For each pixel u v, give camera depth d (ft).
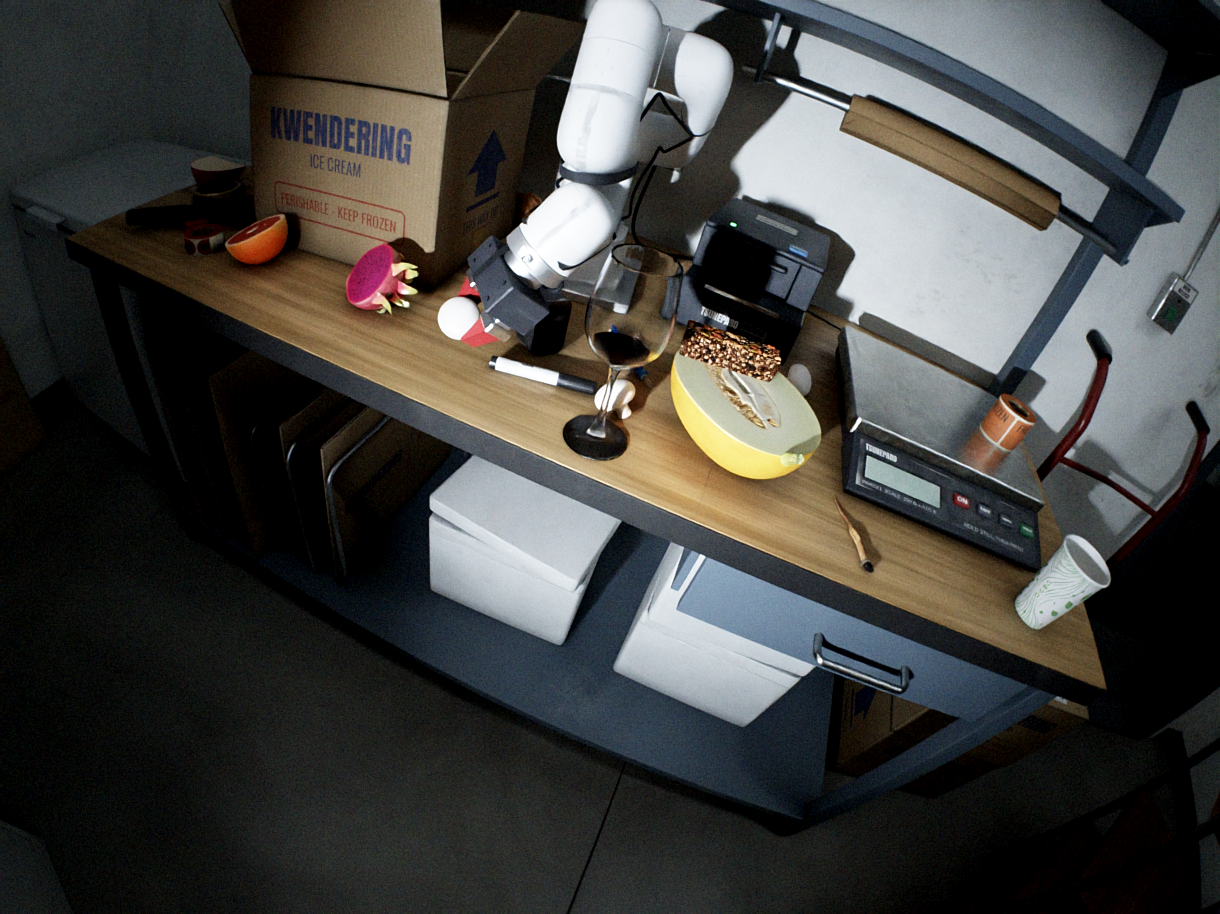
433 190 2.253
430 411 1.975
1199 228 2.248
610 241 1.962
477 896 2.988
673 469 2.031
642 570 4.760
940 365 3.517
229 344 3.067
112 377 4.030
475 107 2.206
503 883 3.096
